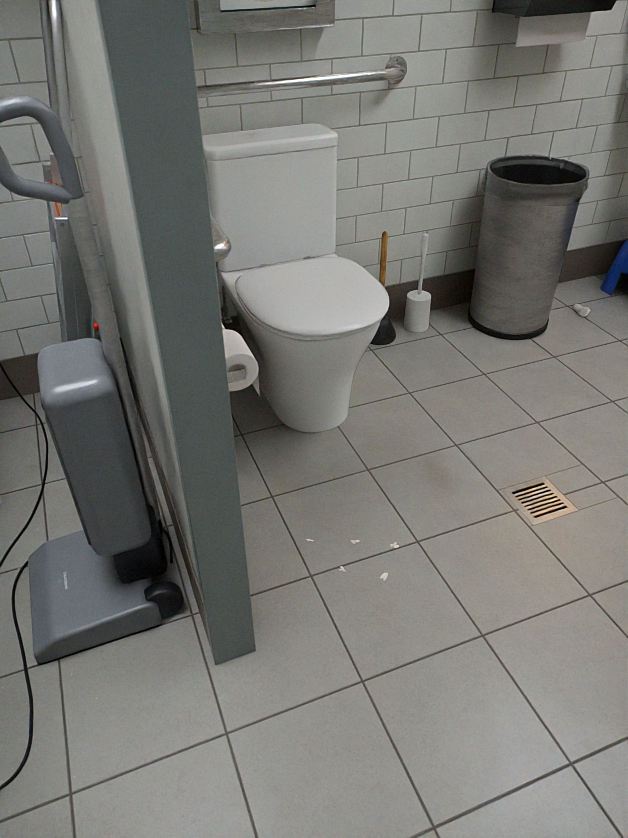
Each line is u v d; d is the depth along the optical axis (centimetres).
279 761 128.9
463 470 195.4
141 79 75.1
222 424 107.7
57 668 145.4
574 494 186.9
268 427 212.9
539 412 217.7
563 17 210.9
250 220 203.3
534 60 228.7
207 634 147.2
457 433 209.4
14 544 174.3
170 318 93.3
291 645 149.2
